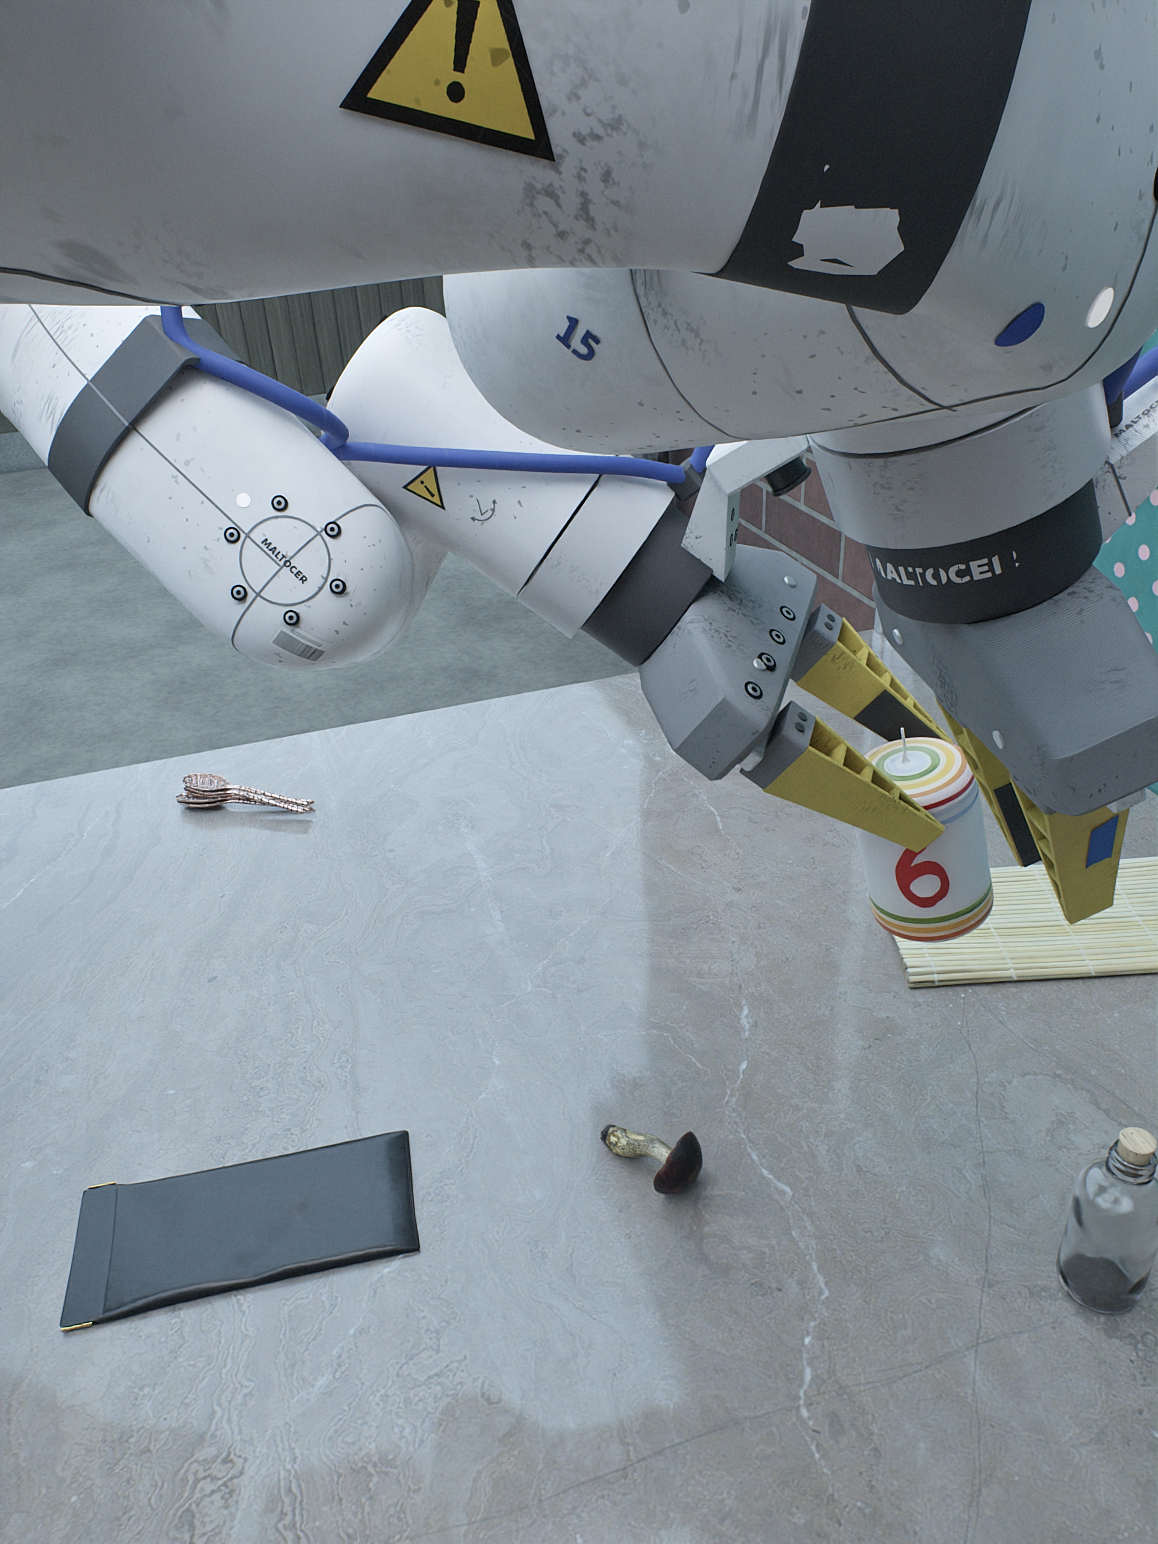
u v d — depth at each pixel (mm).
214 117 108
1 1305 577
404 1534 475
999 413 272
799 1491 481
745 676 431
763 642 453
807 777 447
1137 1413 502
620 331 208
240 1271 580
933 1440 497
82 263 120
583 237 120
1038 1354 527
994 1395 512
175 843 939
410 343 426
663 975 768
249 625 388
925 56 118
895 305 136
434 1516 480
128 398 371
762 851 887
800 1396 516
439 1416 517
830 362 191
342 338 5146
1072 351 166
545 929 817
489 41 106
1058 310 155
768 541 1714
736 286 189
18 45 99
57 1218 621
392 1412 519
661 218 120
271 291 125
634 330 206
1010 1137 636
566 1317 556
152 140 109
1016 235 138
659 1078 688
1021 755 315
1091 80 138
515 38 106
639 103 111
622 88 110
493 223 118
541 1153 643
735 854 885
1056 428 278
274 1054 722
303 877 888
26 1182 644
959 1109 655
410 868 891
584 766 1014
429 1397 525
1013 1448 492
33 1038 746
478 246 120
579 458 426
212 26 104
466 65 107
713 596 454
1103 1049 690
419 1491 489
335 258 120
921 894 492
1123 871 826
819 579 1592
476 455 419
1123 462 313
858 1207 601
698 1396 519
